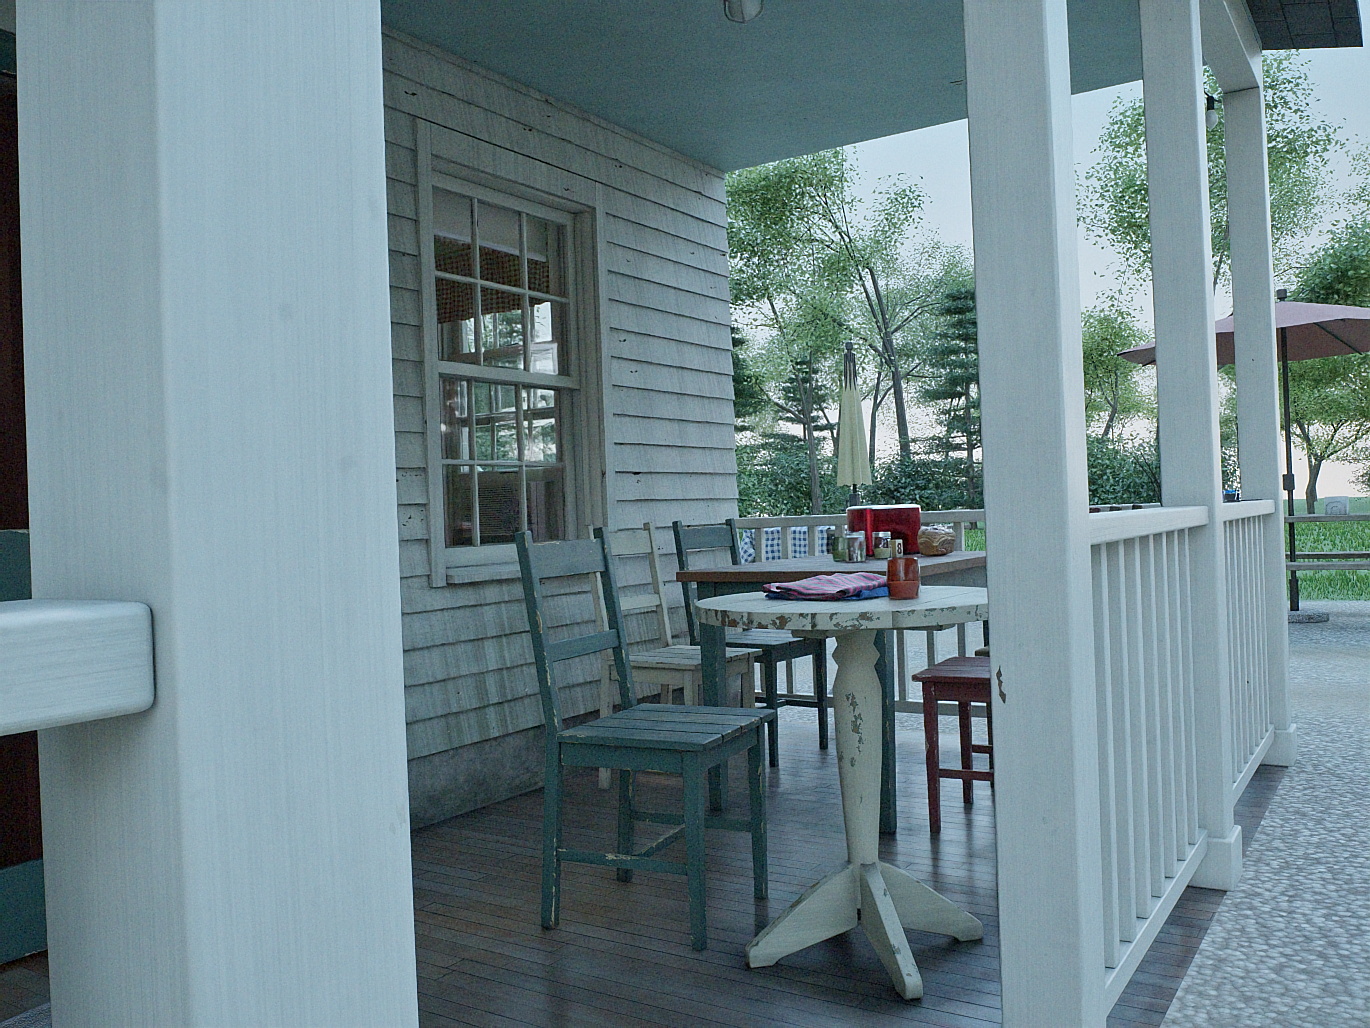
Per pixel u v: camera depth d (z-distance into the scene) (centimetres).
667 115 433.4
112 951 48.3
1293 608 803.1
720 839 322.3
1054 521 156.6
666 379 465.5
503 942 249.1
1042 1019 158.6
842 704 233.3
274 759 48.5
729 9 307.1
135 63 46.1
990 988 215.3
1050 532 156.9
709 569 359.1
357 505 52.8
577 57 375.0
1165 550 233.7
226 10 47.6
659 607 414.1
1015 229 158.8
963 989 215.4
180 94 45.7
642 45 367.4
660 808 359.1
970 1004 208.8
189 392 45.7
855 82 406.5
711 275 498.6
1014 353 159.2
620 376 438.9
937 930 238.0
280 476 49.2
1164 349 269.1
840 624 204.6
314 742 50.3
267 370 48.9
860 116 442.4
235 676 47.0
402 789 54.4
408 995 54.2
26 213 51.0
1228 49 348.1
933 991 215.2
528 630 389.0
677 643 466.1
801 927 231.9
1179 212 266.6
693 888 240.1
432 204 356.7
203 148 46.6
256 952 47.4
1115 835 190.3
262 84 49.1
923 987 217.2
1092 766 162.2
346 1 53.1
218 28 47.3
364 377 53.4
